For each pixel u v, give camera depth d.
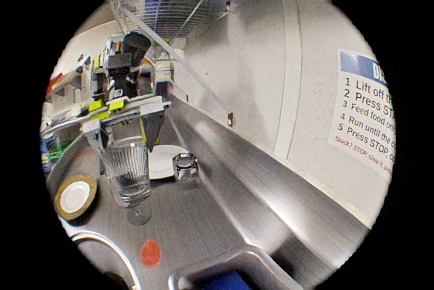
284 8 0.150
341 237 0.097
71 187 0.305
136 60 0.211
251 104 0.313
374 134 0.086
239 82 0.338
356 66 0.089
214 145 0.402
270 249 0.204
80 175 0.373
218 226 0.315
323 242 0.114
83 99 1.628
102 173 0.444
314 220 0.147
